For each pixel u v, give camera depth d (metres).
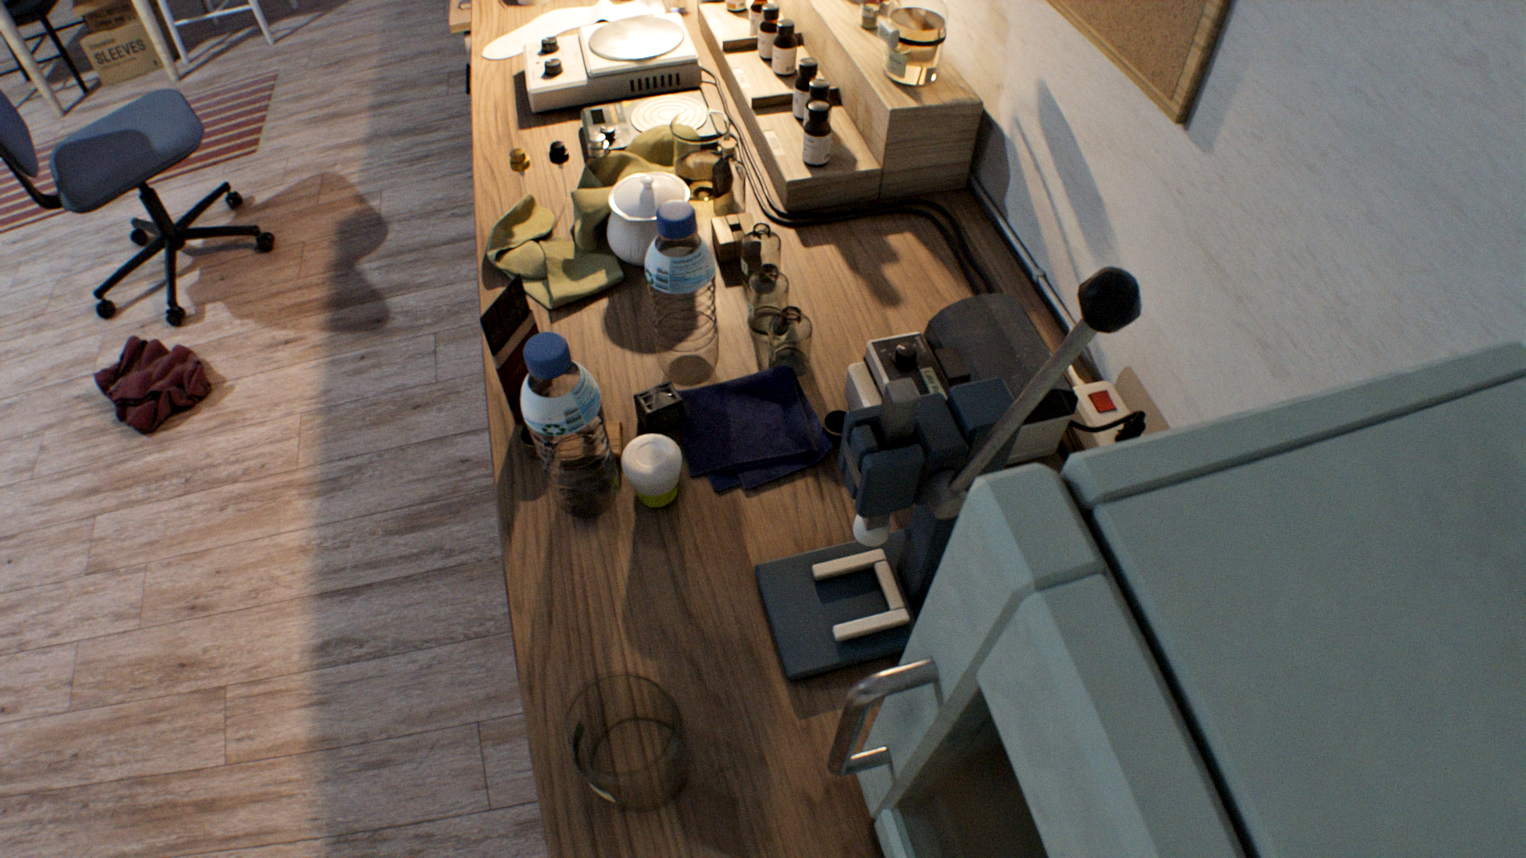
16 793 1.327
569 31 1.302
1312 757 0.232
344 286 2.205
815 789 0.625
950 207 1.038
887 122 0.948
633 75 1.135
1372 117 0.466
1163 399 0.785
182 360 1.966
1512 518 0.286
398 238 2.325
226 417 1.927
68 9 3.606
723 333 0.899
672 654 0.687
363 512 1.782
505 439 0.810
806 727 0.654
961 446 0.508
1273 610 0.263
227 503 1.779
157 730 1.447
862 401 0.787
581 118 1.106
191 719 1.470
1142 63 0.669
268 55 3.063
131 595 1.621
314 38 3.131
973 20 0.958
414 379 2.011
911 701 0.423
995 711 0.310
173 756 1.419
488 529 1.771
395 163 2.549
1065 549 0.276
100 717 1.447
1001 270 0.972
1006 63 0.914
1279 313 0.605
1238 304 0.650
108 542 1.696
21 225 2.418
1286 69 0.527
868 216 1.021
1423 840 0.213
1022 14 0.851
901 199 1.044
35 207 2.479
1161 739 0.237
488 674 1.579
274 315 2.139
